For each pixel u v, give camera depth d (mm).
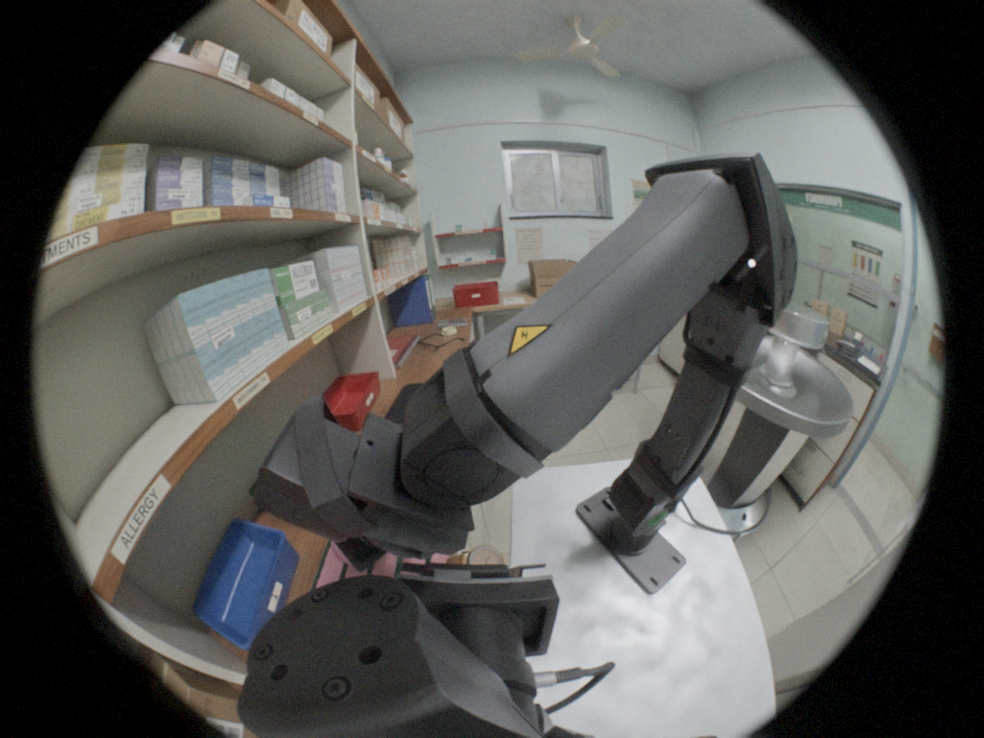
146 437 129
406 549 138
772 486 868
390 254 1118
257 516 339
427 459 112
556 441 111
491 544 1082
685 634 131
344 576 269
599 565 263
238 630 116
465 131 1514
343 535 114
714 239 88
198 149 161
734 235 87
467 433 98
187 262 232
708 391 156
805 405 532
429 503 126
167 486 98
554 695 112
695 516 282
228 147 226
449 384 118
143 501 62
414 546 131
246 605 165
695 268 93
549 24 684
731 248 91
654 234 93
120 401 101
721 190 76
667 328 103
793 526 568
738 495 775
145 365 158
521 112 1437
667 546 249
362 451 128
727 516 806
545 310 117
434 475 117
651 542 259
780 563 455
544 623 106
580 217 1843
